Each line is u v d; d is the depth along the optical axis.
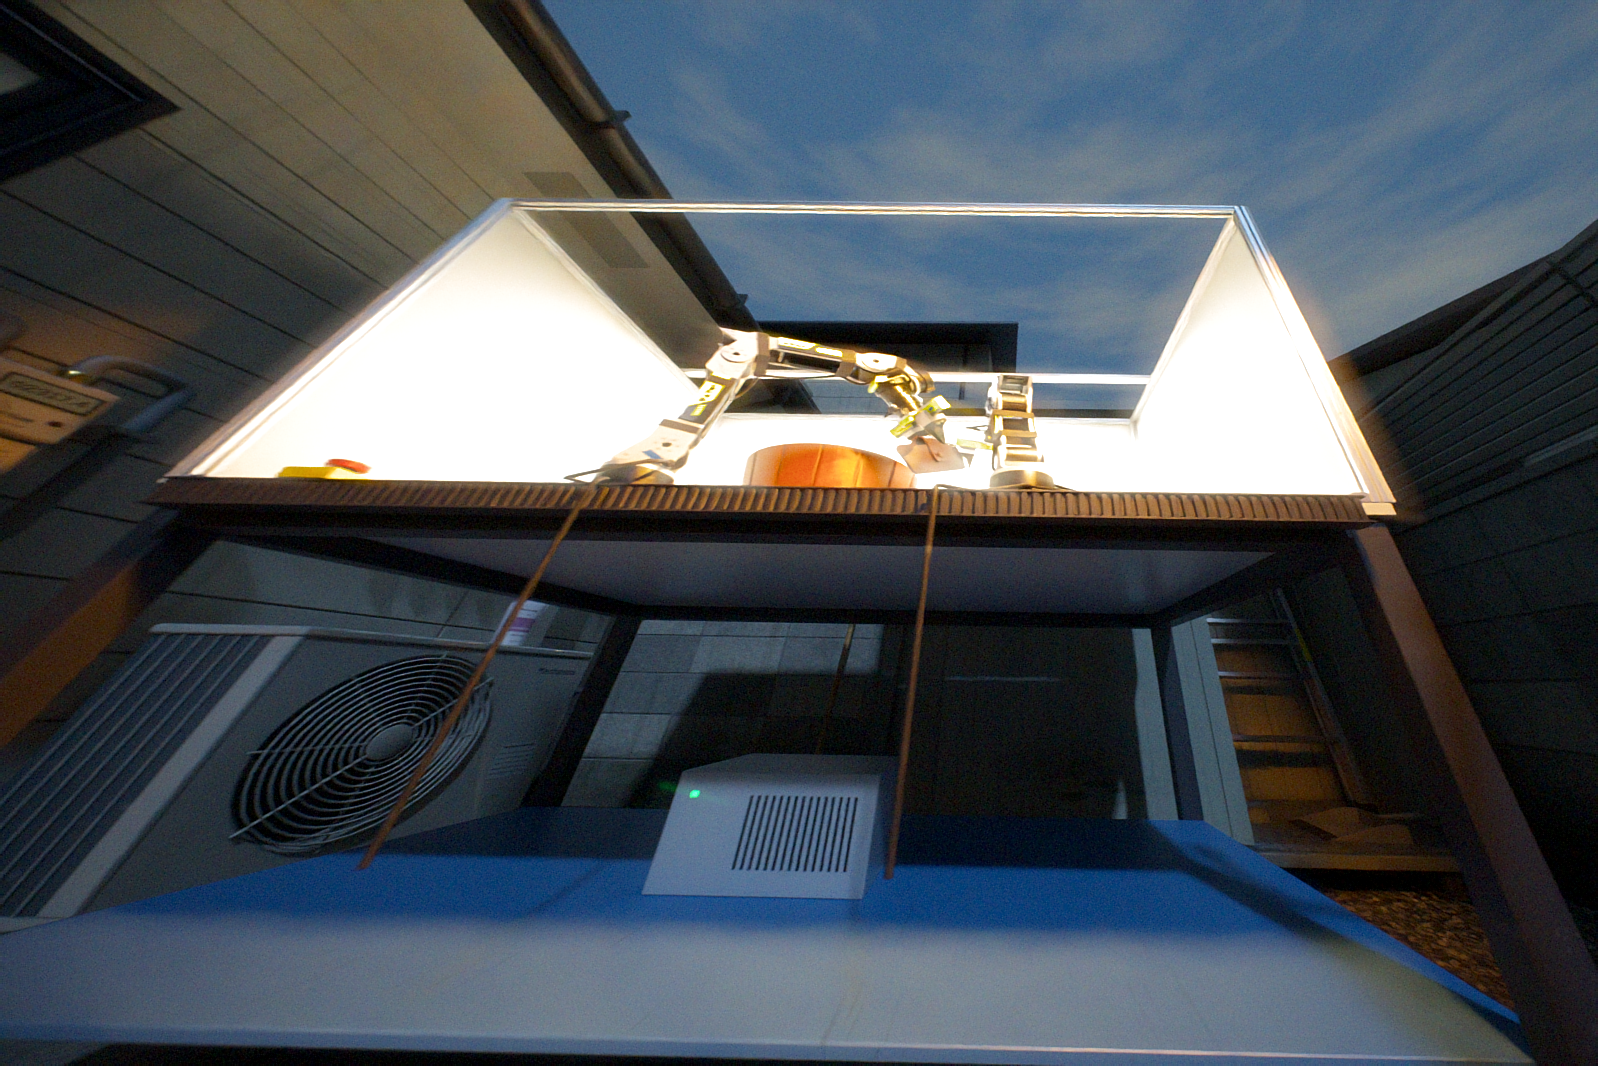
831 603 1.290
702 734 2.102
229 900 0.613
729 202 1.024
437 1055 0.648
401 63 1.452
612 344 1.328
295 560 1.276
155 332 1.065
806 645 2.311
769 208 1.027
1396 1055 0.384
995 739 1.418
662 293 2.285
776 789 0.718
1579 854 1.216
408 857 0.774
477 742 1.310
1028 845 0.895
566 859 0.778
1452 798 0.455
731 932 0.557
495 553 0.855
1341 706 1.942
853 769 0.773
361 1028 0.392
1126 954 0.526
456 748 1.286
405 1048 0.384
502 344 1.038
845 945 0.533
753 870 0.666
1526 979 0.388
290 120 1.252
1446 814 0.461
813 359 1.039
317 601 1.318
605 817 1.029
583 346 1.237
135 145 1.032
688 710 2.156
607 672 1.272
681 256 2.200
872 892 0.674
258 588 1.213
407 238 1.498
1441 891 1.249
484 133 1.633
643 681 2.227
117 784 0.840
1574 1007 0.369
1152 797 1.335
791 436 1.782
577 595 1.172
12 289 0.908
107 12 0.998
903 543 0.618
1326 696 1.943
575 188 1.805
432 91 1.520
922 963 0.501
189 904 0.600
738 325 2.558
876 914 0.608
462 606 1.669
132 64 1.027
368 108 1.402
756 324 2.612
